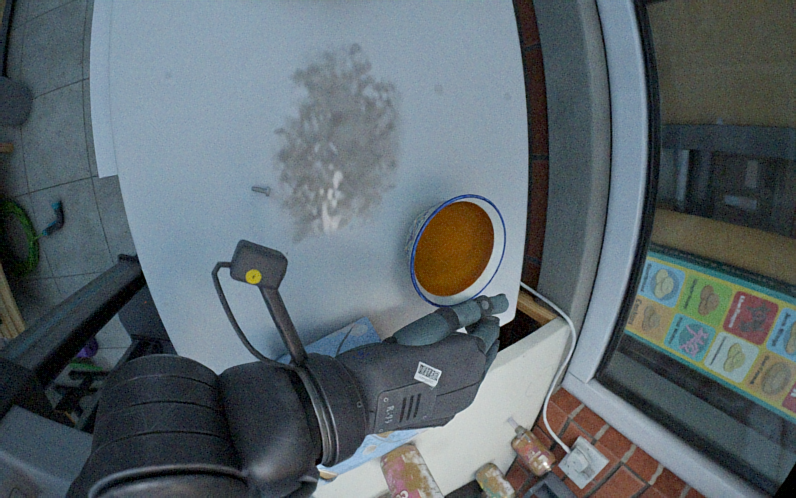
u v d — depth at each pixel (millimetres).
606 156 319
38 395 168
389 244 274
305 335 264
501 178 308
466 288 250
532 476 417
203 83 192
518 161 313
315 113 226
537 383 380
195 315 223
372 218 263
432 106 261
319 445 89
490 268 250
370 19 224
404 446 278
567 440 343
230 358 242
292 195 235
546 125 397
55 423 142
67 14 567
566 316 371
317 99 224
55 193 709
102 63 167
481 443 372
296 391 101
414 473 234
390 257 277
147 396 65
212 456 58
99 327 413
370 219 262
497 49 274
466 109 274
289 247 242
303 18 206
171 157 195
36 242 682
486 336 154
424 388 123
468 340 145
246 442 73
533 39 372
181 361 91
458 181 287
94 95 171
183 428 61
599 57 282
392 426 116
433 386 125
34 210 671
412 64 246
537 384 381
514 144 306
